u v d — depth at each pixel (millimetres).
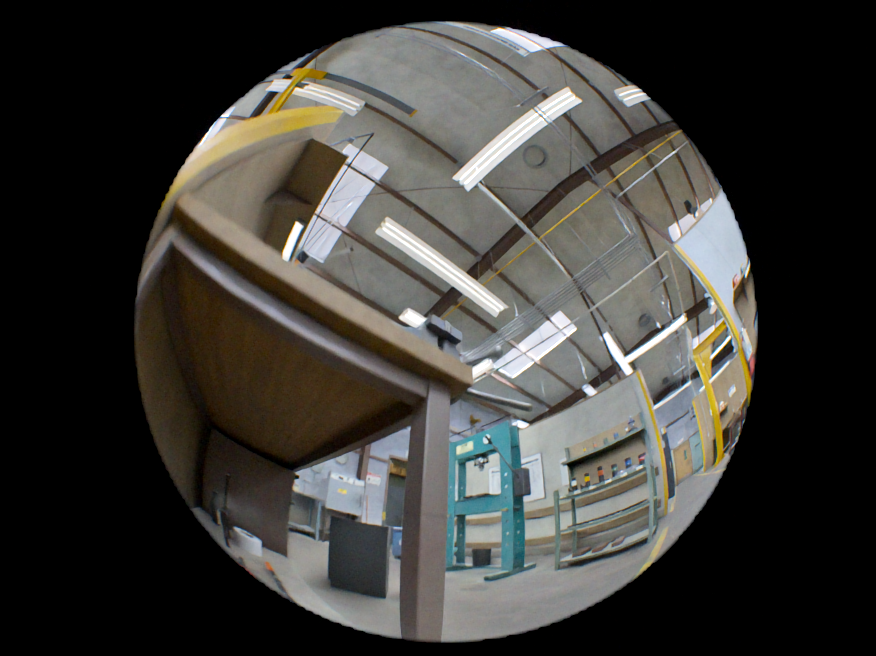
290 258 1031
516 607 626
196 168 179
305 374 493
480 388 8113
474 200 4566
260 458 1082
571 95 2039
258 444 1068
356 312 393
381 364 419
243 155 353
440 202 4564
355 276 5210
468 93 3084
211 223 250
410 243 3690
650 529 975
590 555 1277
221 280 273
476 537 3938
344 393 535
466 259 5370
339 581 841
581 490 1841
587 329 6835
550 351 7281
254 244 308
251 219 662
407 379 439
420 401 457
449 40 1897
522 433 4652
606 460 2147
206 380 599
